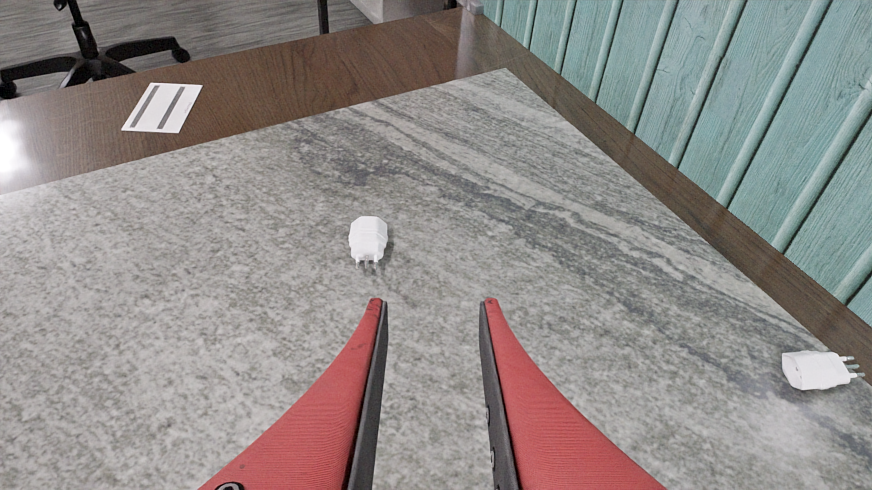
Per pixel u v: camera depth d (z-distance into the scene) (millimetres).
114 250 680
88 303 628
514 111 910
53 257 668
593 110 925
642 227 750
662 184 811
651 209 774
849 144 622
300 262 682
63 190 743
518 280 680
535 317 645
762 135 707
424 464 529
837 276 678
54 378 566
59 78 2227
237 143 823
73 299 630
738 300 676
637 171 828
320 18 2202
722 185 778
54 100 873
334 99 909
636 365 610
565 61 970
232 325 618
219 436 536
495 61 1010
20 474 503
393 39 1044
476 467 529
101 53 2094
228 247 692
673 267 706
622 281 687
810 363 591
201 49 2416
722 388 596
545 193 784
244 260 680
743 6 677
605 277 690
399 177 791
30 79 2214
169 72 938
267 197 752
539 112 911
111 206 728
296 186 769
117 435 531
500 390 121
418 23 1089
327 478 95
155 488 502
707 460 544
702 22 729
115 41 2428
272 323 623
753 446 555
